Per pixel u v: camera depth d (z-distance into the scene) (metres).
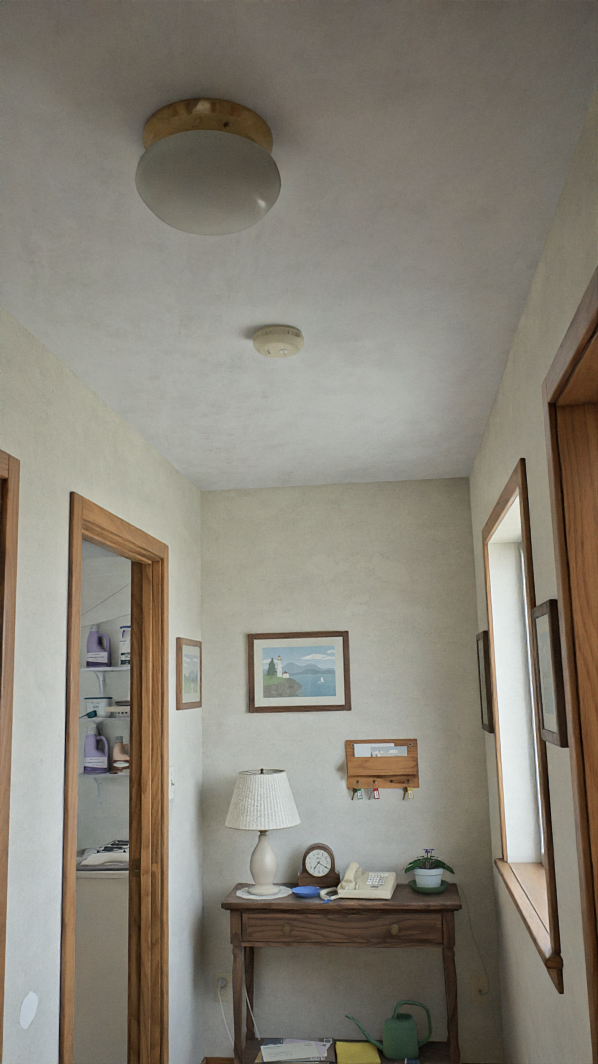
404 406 2.784
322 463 3.482
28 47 1.187
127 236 1.690
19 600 2.002
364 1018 3.468
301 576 3.795
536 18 1.158
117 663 5.698
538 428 1.938
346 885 3.279
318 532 3.819
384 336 2.214
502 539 3.037
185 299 1.973
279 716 3.706
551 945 1.991
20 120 1.338
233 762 3.697
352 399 2.702
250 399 2.677
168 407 2.733
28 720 2.021
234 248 1.748
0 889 1.814
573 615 1.645
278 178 1.363
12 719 1.906
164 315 2.055
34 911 2.007
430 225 1.679
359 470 3.613
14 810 1.928
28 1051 1.943
